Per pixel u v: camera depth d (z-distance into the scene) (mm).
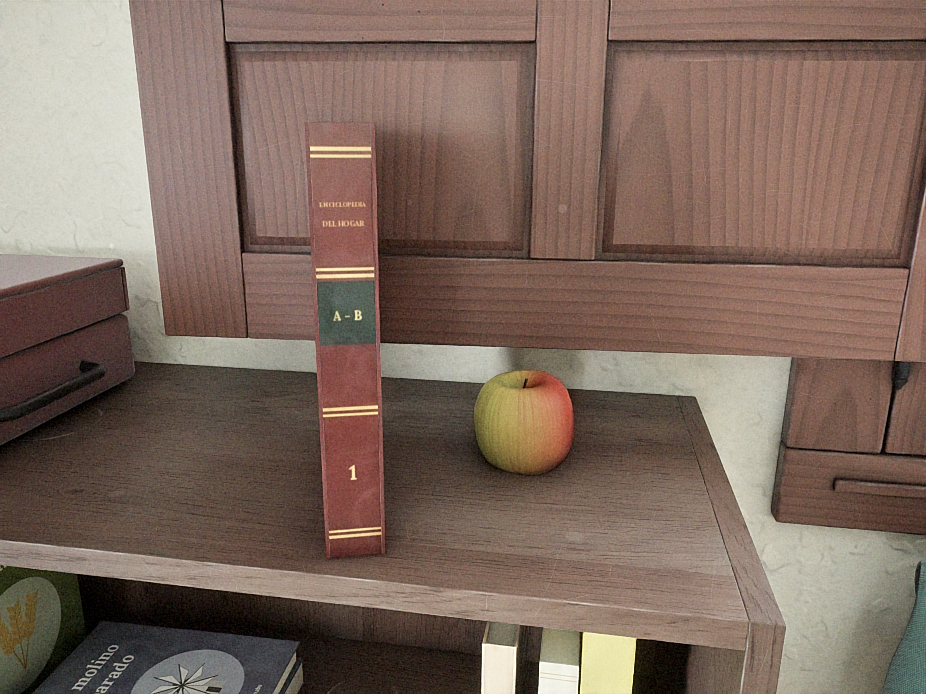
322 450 400
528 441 507
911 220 555
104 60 698
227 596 822
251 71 568
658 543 438
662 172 559
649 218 569
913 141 536
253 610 821
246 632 817
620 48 542
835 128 538
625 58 540
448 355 721
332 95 567
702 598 386
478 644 783
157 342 772
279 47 566
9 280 571
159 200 601
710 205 562
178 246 610
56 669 689
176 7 557
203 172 591
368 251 374
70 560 431
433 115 564
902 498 659
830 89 531
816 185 550
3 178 750
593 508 478
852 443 653
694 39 529
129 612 849
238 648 720
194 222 603
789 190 553
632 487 507
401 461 545
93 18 688
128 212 737
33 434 588
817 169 547
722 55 534
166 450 560
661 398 680
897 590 709
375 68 558
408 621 790
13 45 709
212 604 828
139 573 425
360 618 799
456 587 393
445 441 581
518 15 536
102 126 716
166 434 590
